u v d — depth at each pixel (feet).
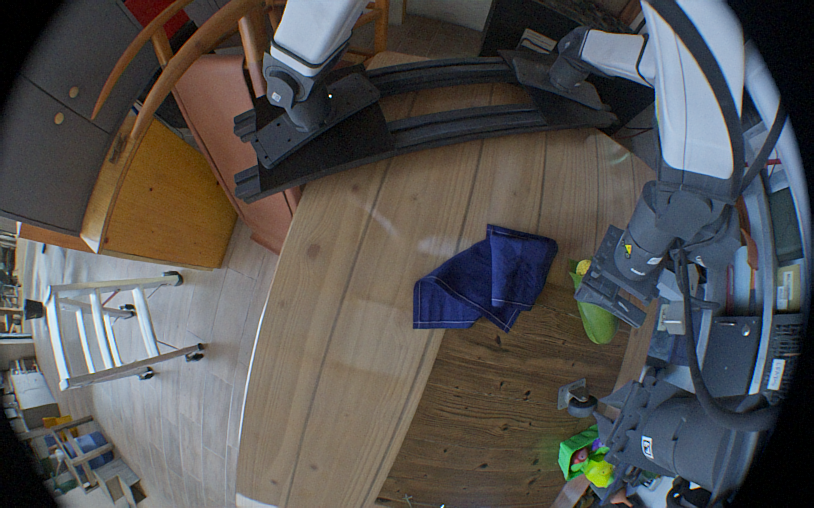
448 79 1.216
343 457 0.998
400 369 1.067
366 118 1.067
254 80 1.133
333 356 1.075
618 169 1.209
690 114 0.167
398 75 1.130
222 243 3.543
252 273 3.638
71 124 0.791
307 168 1.034
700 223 0.276
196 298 3.578
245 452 0.986
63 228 1.064
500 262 1.032
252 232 3.686
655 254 0.514
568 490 0.914
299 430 1.019
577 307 1.088
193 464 3.056
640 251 0.561
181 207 2.452
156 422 3.167
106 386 3.196
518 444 0.990
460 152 1.205
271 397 1.042
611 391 1.010
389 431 1.022
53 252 3.743
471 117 1.114
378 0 1.517
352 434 1.019
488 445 0.995
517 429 1.004
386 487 0.962
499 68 1.148
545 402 1.021
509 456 0.980
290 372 1.062
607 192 1.183
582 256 1.131
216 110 1.499
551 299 1.096
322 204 1.169
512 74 1.197
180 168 2.225
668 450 0.184
